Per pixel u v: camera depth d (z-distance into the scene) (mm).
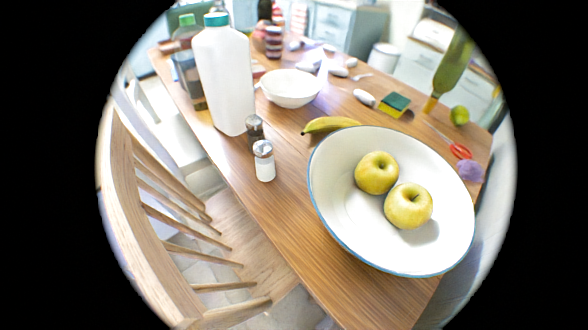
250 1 2211
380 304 234
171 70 602
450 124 566
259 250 538
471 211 250
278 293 470
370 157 309
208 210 600
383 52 1677
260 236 566
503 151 468
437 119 576
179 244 918
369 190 318
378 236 293
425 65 1449
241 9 2205
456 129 552
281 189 340
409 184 282
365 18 1558
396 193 278
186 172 748
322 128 431
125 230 142
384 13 1671
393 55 1672
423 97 670
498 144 563
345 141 356
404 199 268
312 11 1723
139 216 196
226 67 301
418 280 257
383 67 1775
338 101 567
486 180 469
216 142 401
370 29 1706
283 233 288
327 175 330
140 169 321
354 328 213
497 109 666
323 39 1832
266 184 344
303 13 1748
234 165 365
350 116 520
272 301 456
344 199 333
